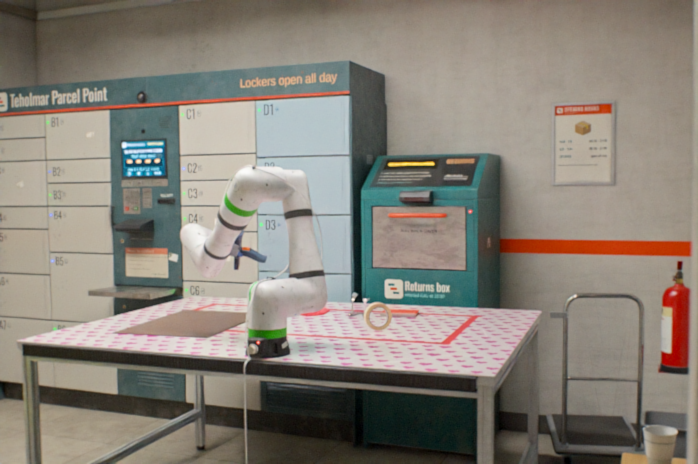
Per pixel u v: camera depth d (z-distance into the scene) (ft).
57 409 16.264
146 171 15.031
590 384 13.973
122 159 15.229
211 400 14.818
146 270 15.198
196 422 13.656
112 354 9.109
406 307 12.162
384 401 13.492
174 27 16.795
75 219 15.784
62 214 15.903
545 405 14.299
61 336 9.984
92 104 15.452
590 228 13.813
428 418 13.210
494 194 13.900
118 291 14.533
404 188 13.159
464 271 12.823
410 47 14.850
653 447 6.141
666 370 11.328
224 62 16.383
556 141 13.934
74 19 17.794
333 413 13.878
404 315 11.226
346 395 13.756
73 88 15.608
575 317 14.003
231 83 14.242
